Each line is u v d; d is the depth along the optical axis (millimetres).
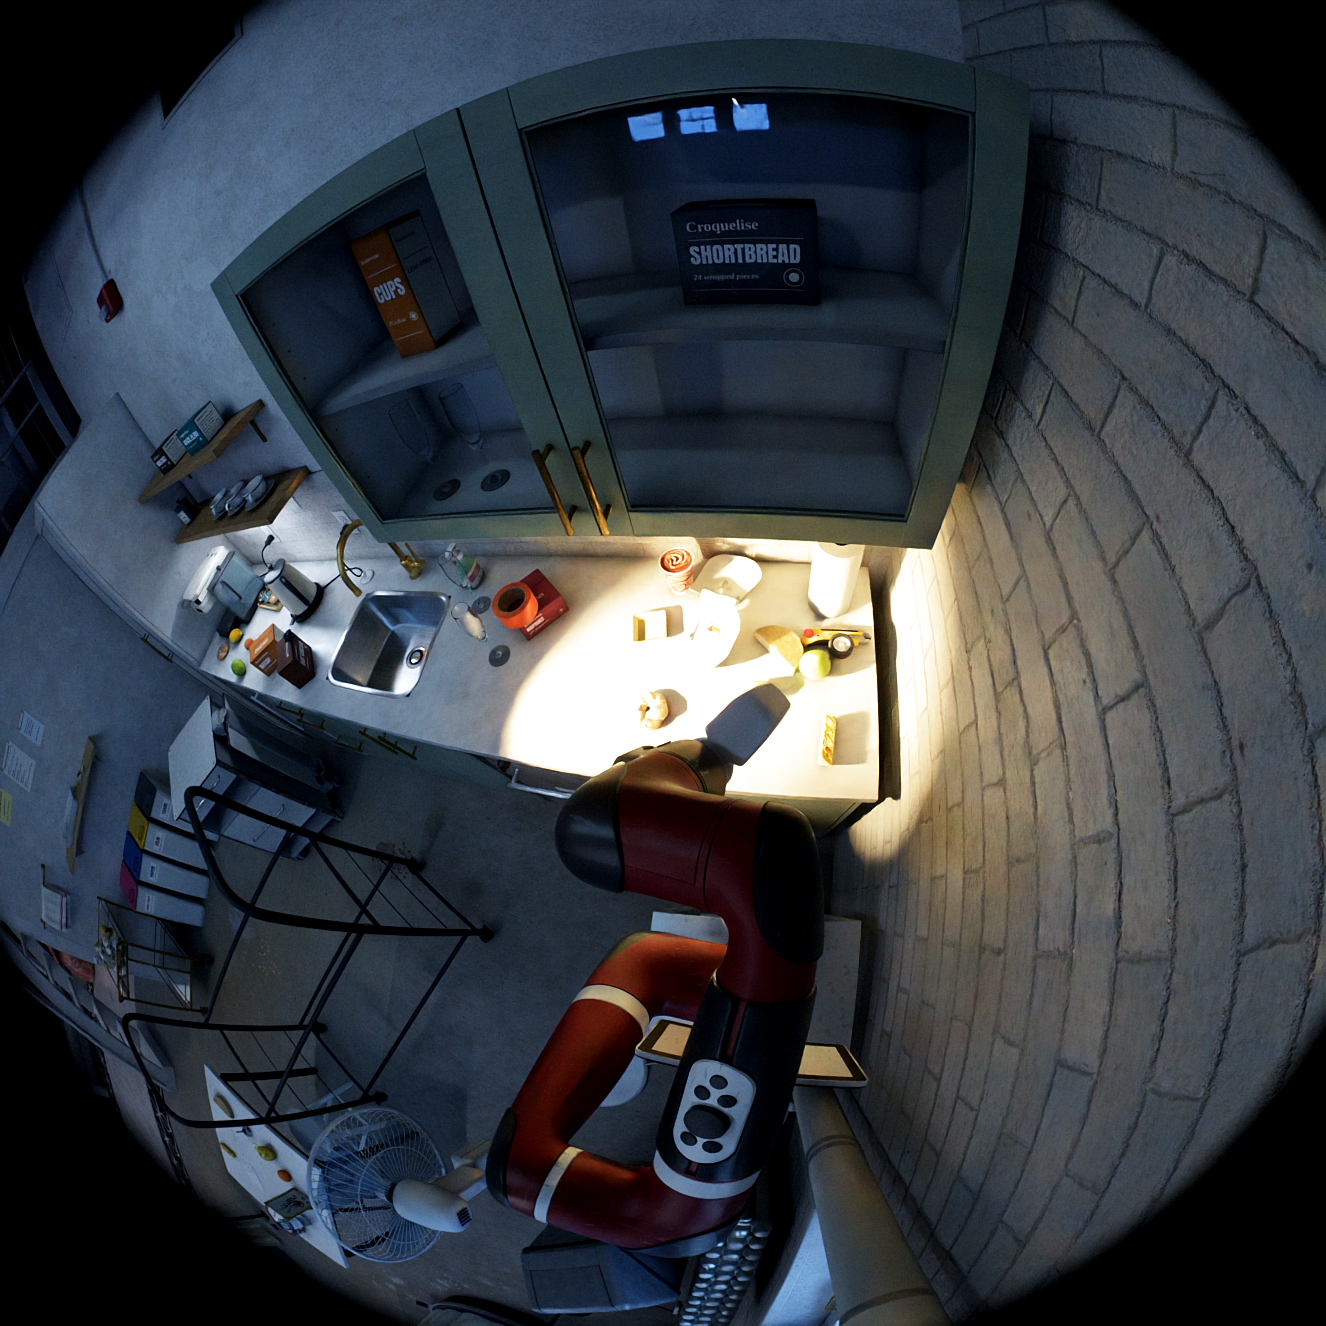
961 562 679
